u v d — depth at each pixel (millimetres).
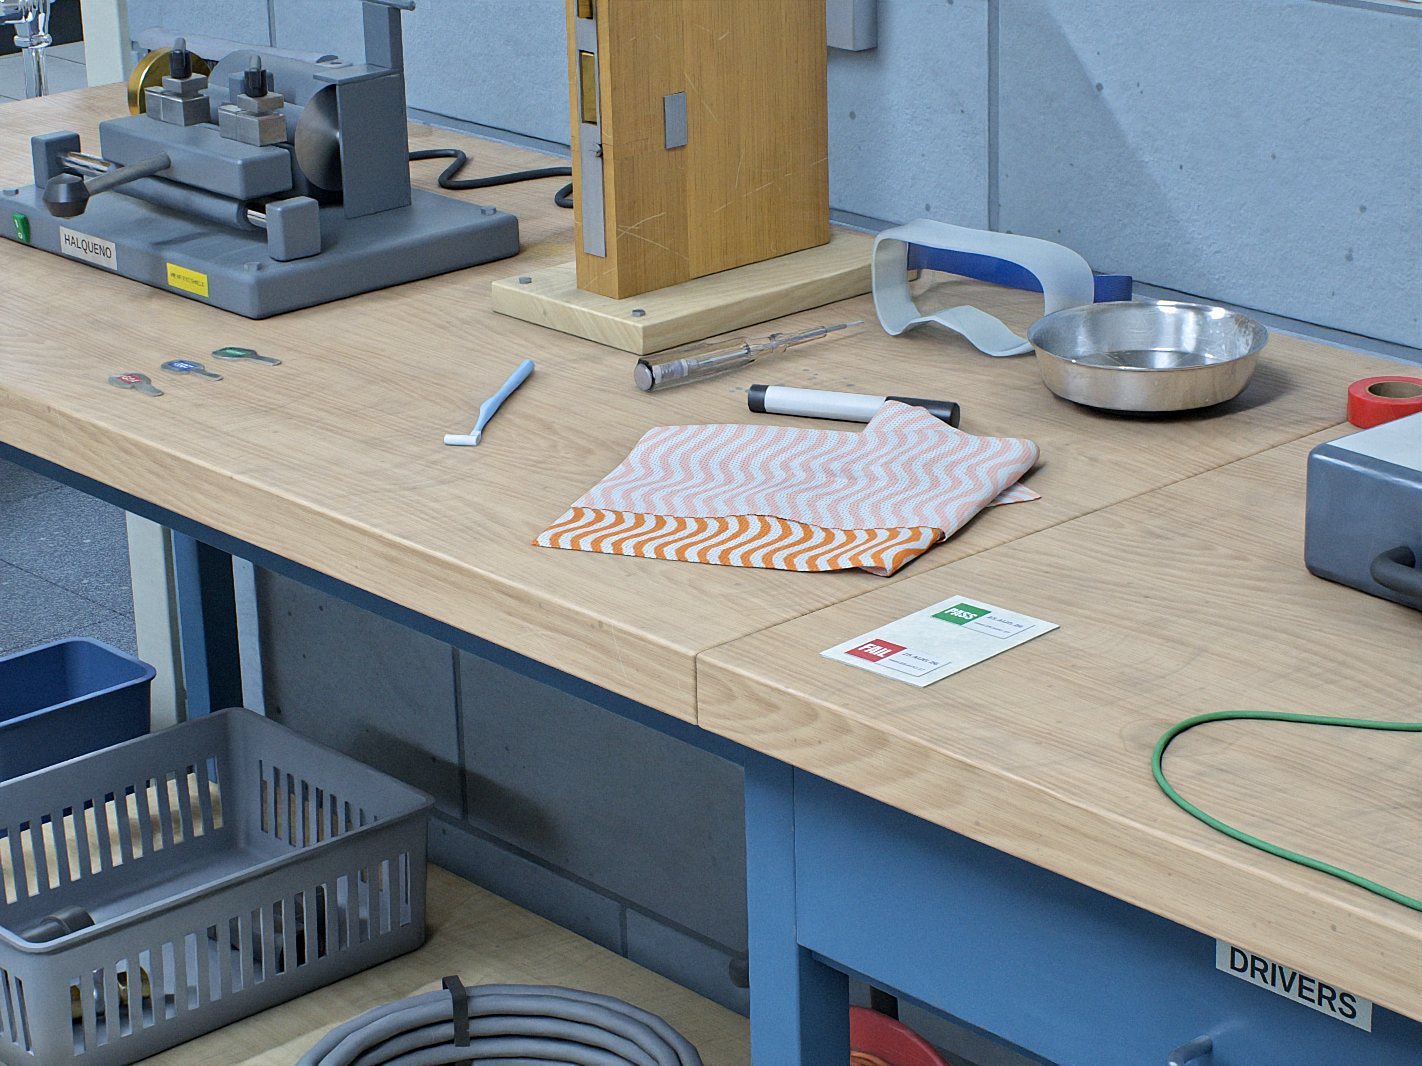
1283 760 1617
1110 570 1865
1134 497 1981
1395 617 1788
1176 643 1761
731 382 2210
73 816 3065
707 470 2036
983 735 1655
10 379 2260
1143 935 1635
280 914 2968
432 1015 2726
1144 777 1603
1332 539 1822
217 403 2197
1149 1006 1644
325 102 2491
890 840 1757
